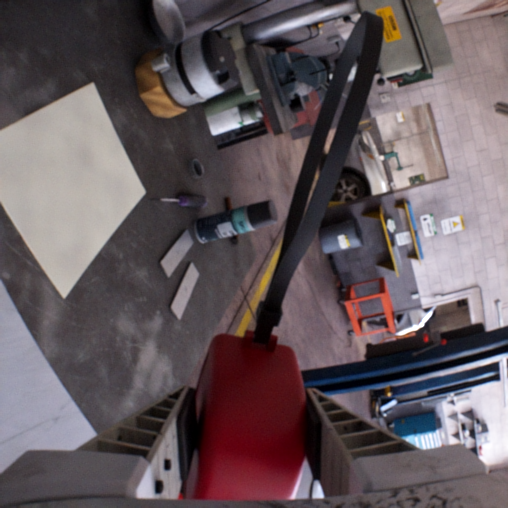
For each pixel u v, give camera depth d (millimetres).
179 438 96
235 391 112
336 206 6504
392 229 6256
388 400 6759
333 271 6441
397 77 1245
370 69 102
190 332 702
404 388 6805
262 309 130
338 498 50
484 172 5900
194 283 760
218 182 1008
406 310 6767
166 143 803
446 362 2779
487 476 53
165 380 584
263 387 117
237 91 2048
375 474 61
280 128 1230
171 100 759
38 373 361
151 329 597
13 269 373
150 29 826
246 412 108
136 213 648
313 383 2842
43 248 426
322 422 102
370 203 6299
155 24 796
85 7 595
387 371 2723
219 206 978
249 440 103
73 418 384
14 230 388
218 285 863
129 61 720
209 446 99
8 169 395
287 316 3886
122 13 717
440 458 65
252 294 3247
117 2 702
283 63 1288
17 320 357
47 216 446
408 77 5649
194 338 708
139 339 560
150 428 91
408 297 6699
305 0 1598
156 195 722
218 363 122
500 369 6028
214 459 98
